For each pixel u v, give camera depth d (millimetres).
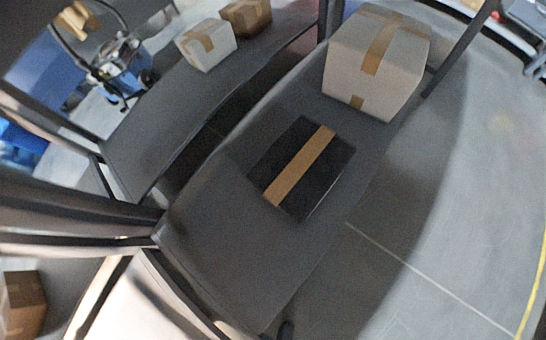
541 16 490
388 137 590
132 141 719
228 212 562
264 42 840
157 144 690
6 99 662
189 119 711
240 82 749
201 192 594
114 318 455
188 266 513
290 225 529
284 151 480
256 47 831
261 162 477
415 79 395
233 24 815
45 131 497
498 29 859
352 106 643
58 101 1082
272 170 465
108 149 729
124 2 1094
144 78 1039
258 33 880
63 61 954
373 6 523
